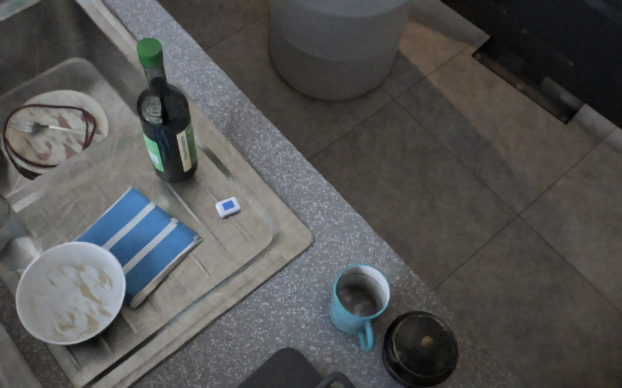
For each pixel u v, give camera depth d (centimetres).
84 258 92.0
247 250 98.4
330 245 99.4
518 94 231.4
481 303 192.6
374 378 90.2
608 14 193.2
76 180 102.0
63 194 100.6
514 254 201.1
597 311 194.1
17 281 93.5
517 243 203.0
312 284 96.1
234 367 89.5
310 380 57.7
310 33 192.6
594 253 203.3
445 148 218.1
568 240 204.8
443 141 219.4
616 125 218.0
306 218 101.3
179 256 96.1
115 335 90.9
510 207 209.0
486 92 230.8
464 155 217.3
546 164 218.0
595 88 214.3
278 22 202.0
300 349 91.4
